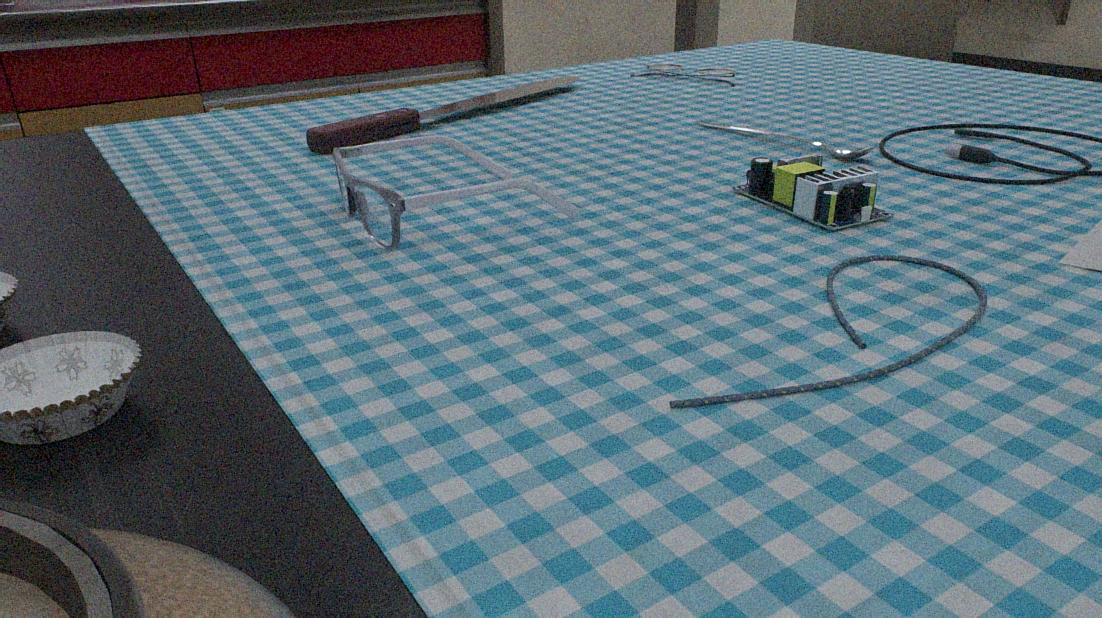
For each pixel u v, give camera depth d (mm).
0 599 173
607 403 376
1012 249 533
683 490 319
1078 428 353
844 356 412
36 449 353
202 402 384
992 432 351
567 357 415
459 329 445
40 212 632
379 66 2221
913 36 4059
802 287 486
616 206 623
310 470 336
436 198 523
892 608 265
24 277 520
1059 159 712
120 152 784
